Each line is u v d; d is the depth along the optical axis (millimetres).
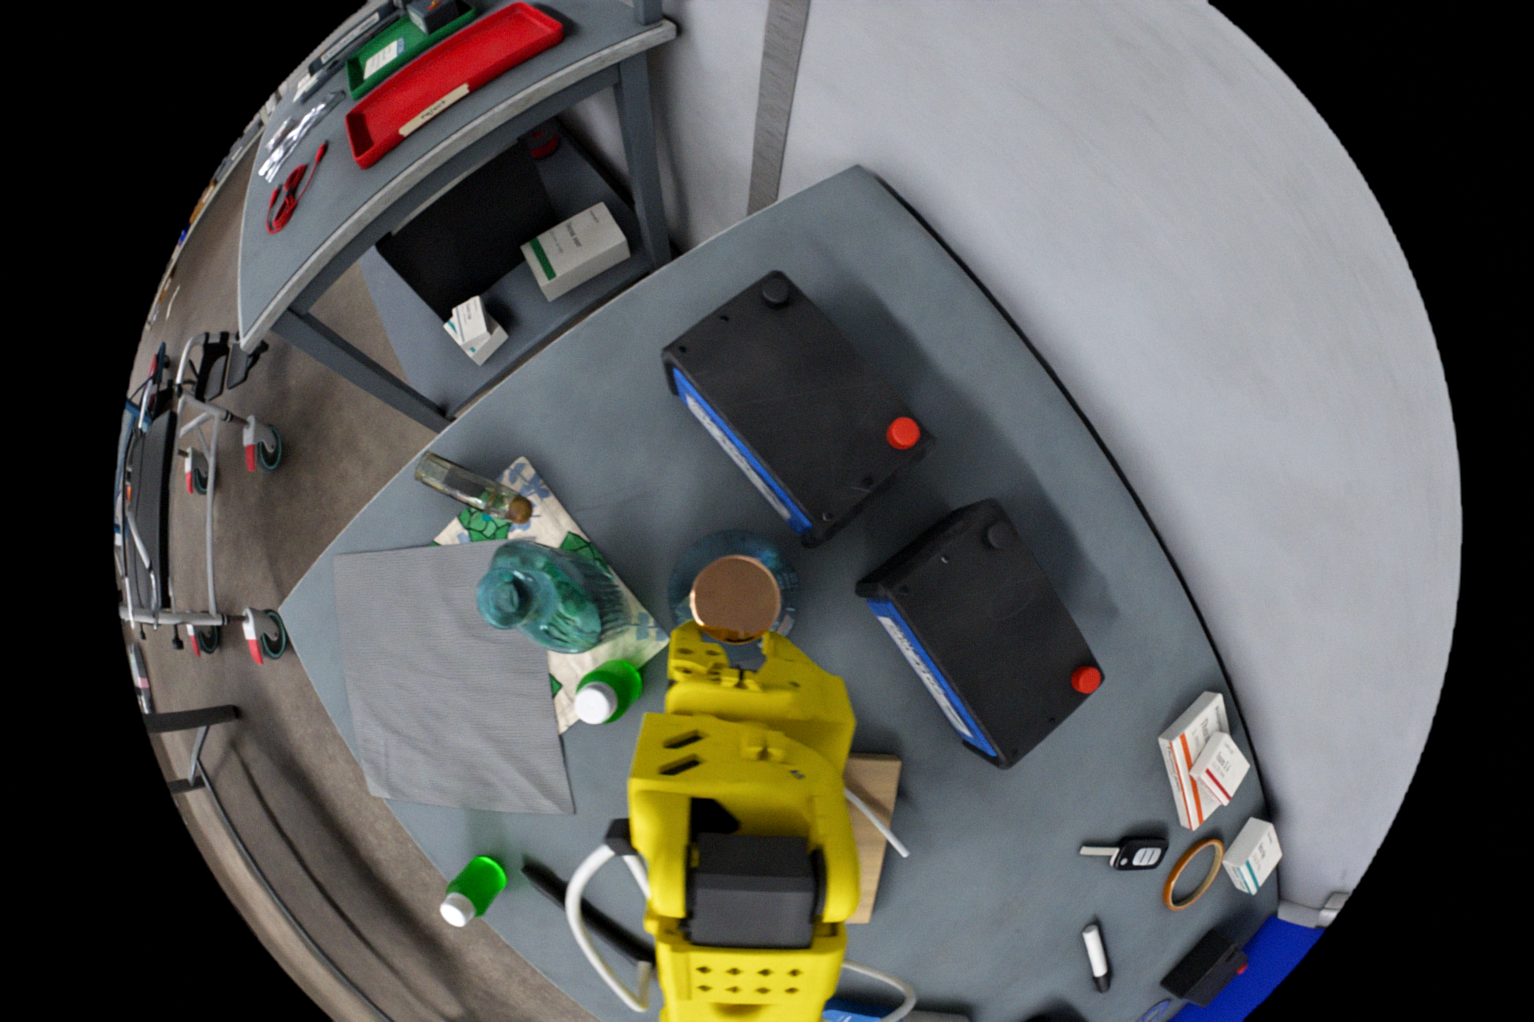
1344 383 202
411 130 421
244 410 1102
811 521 351
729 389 352
